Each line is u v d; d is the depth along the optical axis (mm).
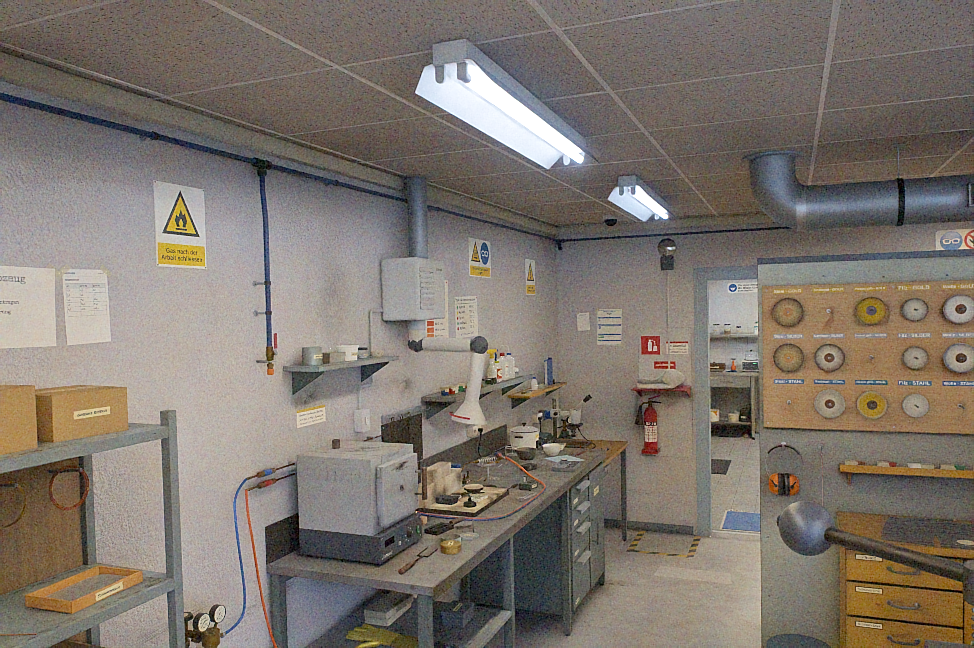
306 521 2898
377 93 2336
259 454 2819
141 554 2301
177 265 2449
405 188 3827
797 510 1290
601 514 4895
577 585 4338
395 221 3810
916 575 2892
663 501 6108
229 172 2684
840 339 3333
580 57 2038
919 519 3195
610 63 2099
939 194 3144
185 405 2477
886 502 3305
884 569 2934
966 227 5232
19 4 1601
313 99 2384
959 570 1065
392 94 2345
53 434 1736
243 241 2750
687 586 4920
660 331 6063
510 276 5357
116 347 2225
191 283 2508
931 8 1745
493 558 4418
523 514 3455
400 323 3847
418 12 1707
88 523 2088
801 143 3217
